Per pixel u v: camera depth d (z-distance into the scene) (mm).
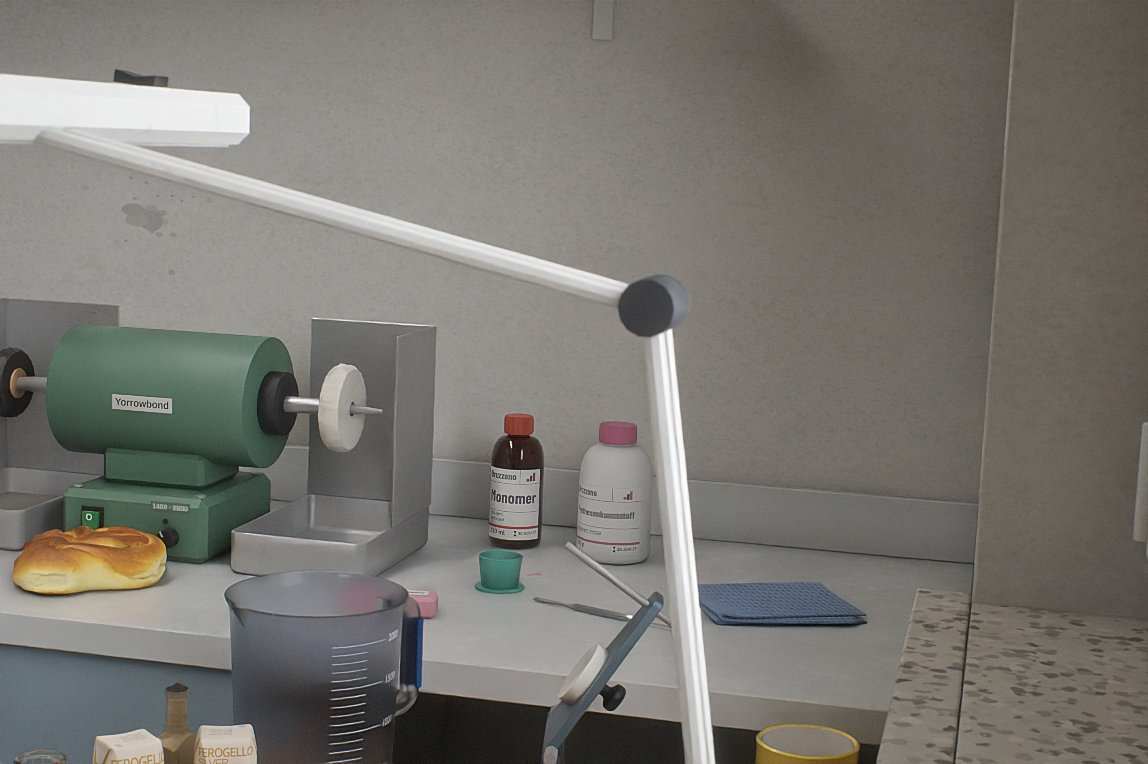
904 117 2021
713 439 2118
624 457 1961
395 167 2171
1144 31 1197
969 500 2056
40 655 1698
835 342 2070
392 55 2155
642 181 2101
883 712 1499
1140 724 1008
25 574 1747
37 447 2145
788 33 2040
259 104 2203
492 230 2152
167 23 2219
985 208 2012
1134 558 1240
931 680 1076
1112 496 1238
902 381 2057
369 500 2051
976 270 2022
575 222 2126
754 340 2092
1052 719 1010
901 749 949
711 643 1677
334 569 1836
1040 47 1214
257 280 2232
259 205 699
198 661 1646
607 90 2098
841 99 2035
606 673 1354
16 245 2306
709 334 2104
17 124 694
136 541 1803
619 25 2085
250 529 1909
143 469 1946
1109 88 1206
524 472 2014
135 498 1907
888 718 1002
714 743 2147
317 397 2051
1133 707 1039
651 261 2110
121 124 774
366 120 2173
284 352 1986
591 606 1766
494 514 2030
